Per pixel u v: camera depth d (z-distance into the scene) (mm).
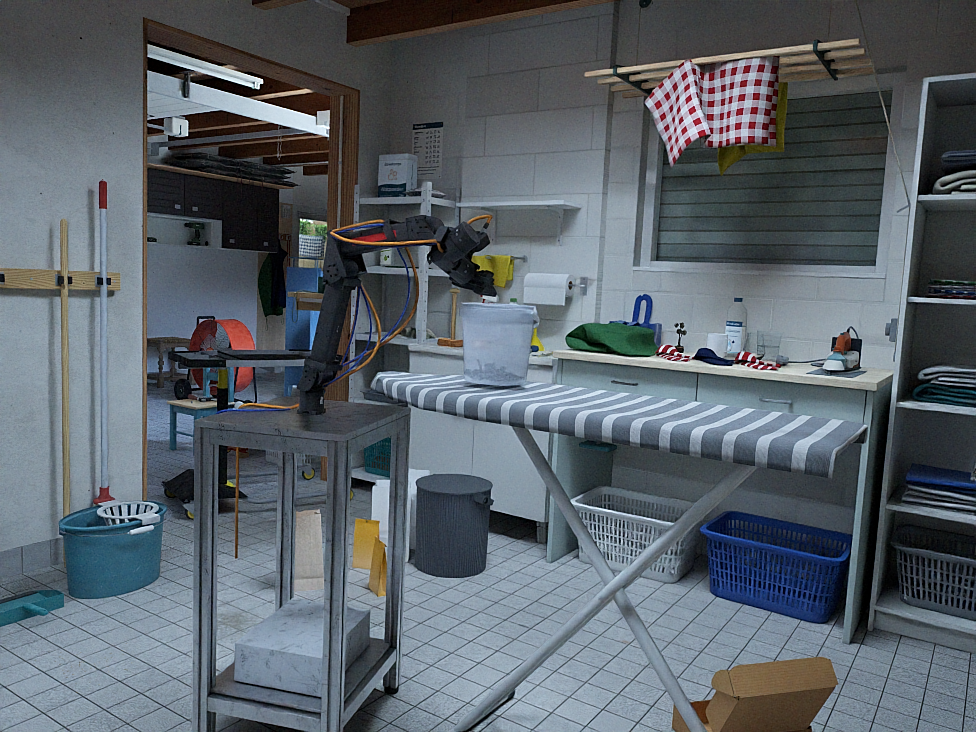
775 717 1906
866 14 2989
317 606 2143
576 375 3143
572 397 1828
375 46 4187
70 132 2898
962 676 2441
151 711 2039
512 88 3818
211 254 8392
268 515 3740
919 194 2644
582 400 1786
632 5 3512
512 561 3271
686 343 3465
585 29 3582
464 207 3864
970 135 2812
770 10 3184
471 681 2272
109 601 2698
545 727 2050
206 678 1861
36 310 2858
